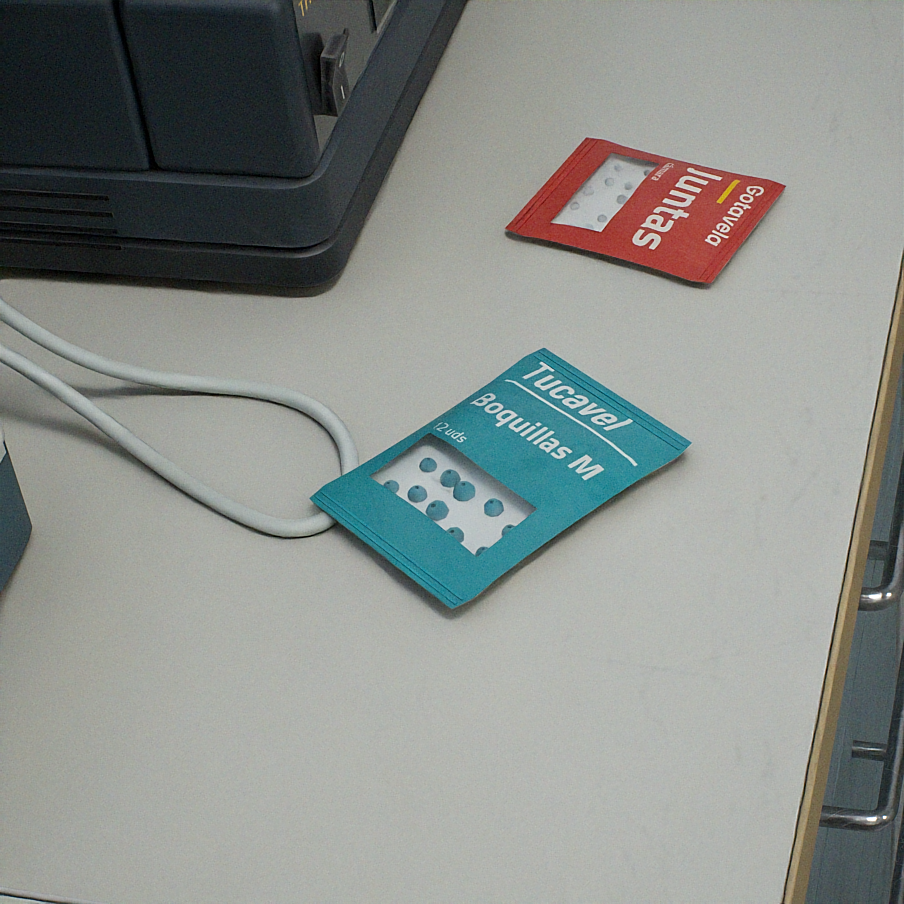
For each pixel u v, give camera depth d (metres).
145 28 0.833
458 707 0.739
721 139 0.953
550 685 0.742
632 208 0.911
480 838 0.699
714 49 1.003
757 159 0.939
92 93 0.860
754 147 0.946
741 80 0.983
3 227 0.918
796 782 0.700
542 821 0.701
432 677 0.750
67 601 0.797
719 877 0.678
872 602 0.875
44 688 0.767
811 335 0.854
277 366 0.877
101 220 0.902
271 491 0.826
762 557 0.773
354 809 0.713
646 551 0.781
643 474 0.798
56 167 0.893
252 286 0.916
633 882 0.680
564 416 0.818
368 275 0.913
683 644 0.748
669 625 0.755
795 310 0.866
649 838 0.692
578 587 0.772
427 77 0.993
